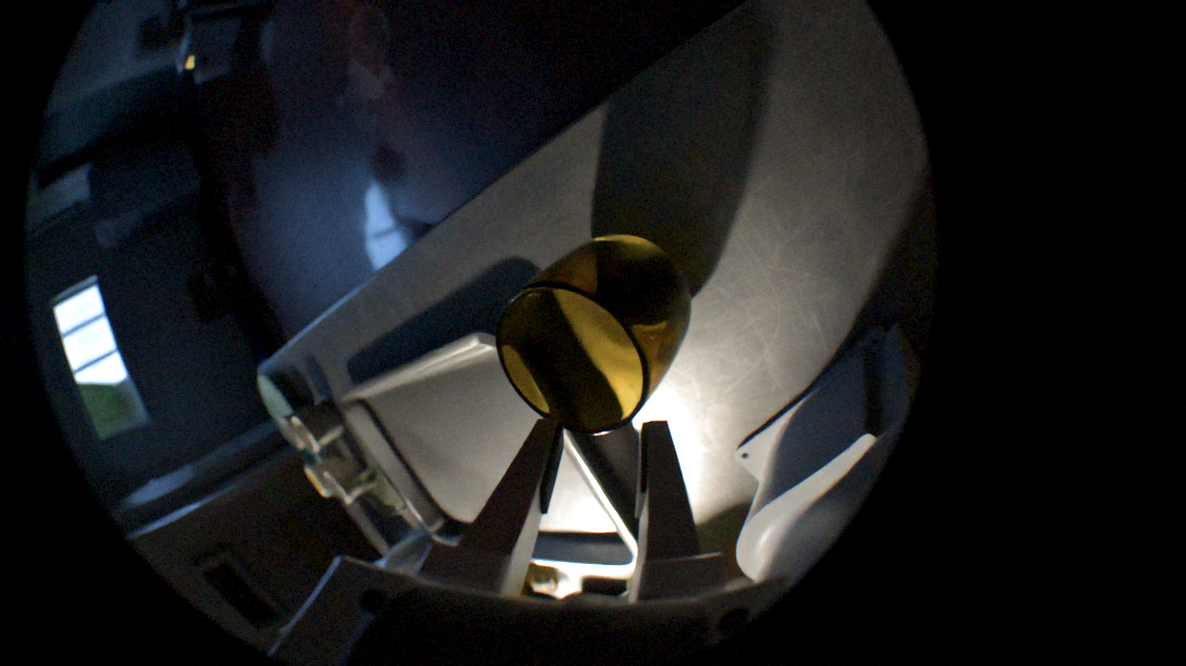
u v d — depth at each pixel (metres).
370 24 1.535
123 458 2.488
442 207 1.604
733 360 0.213
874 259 0.141
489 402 0.366
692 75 0.182
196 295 3.370
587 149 0.235
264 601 1.160
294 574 1.371
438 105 1.453
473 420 0.391
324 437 0.604
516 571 0.084
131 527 1.027
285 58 2.030
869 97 0.120
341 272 2.279
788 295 0.182
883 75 0.108
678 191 0.209
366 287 0.436
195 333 3.547
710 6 0.797
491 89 1.293
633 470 0.286
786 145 0.162
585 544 0.344
